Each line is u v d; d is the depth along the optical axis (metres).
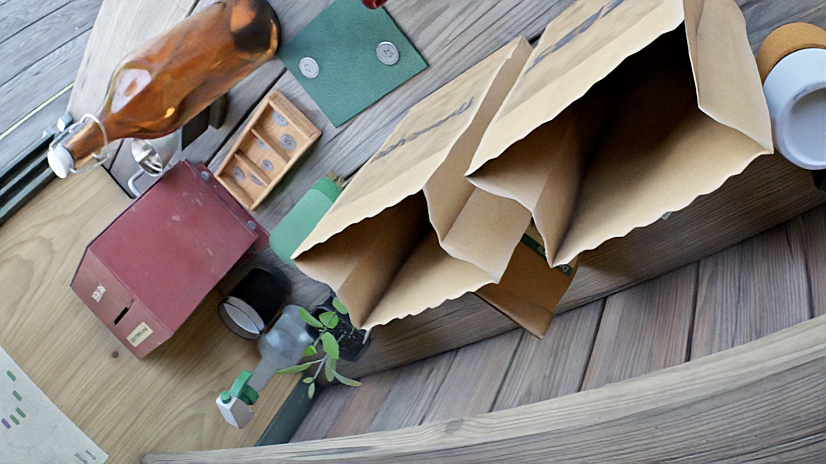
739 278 0.488
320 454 0.393
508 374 0.674
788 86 0.303
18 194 0.796
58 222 0.859
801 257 0.436
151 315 0.695
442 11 0.517
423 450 0.312
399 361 0.899
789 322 0.397
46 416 0.728
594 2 0.408
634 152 0.371
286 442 0.986
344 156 0.682
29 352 0.749
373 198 0.416
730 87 0.265
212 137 0.766
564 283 0.539
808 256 0.429
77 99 0.866
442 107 0.502
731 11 0.359
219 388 0.948
